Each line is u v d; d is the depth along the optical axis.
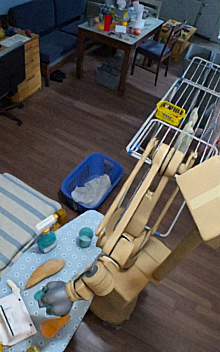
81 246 1.112
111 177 2.405
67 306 0.667
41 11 3.065
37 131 2.746
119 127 2.949
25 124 2.791
